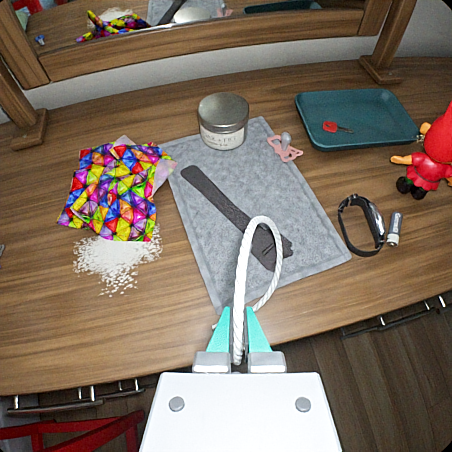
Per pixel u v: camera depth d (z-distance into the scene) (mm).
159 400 102
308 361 1036
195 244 341
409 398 947
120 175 371
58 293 320
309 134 401
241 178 387
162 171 381
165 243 348
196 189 380
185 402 101
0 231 363
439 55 575
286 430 89
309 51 525
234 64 521
